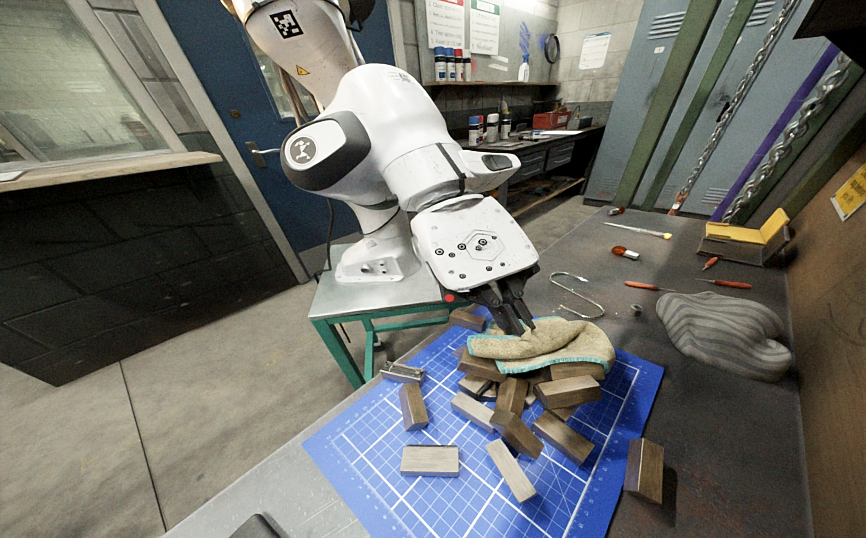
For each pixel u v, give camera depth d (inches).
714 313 13.24
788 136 21.99
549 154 85.35
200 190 50.25
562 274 19.28
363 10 16.86
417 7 61.72
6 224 37.34
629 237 23.72
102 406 44.51
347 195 12.67
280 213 61.87
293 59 13.07
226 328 59.28
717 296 14.35
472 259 10.21
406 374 11.77
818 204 19.58
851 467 7.68
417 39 66.85
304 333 56.87
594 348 11.72
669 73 22.13
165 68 41.20
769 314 12.90
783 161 36.18
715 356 12.39
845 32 15.46
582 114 111.52
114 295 48.15
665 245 22.21
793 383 11.50
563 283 18.36
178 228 50.41
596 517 8.05
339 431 10.52
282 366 49.81
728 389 11.40
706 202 89.49
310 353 52.15
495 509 8.31
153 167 37.90
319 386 45.88
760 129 73.92
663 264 19.80
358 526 8.22
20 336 42.55
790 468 8.97
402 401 10.95
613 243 22.91
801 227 20.04
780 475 8.82
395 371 11.92
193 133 46.39
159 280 51.71
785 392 11.18
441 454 9.20
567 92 110.41
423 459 9.09
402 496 8.69
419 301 24.81
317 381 46.73
